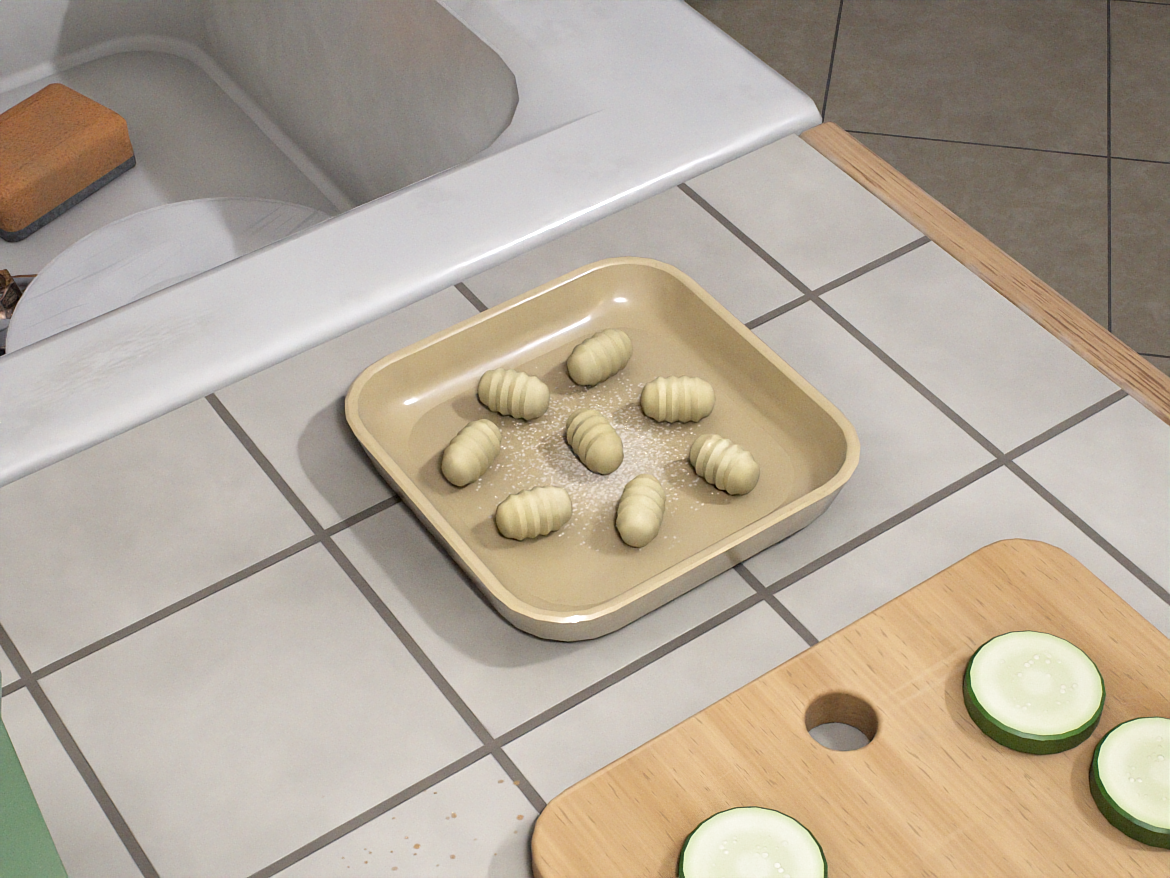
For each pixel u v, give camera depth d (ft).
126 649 2.130
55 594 2.185
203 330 2.468
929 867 1.863
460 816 1.977
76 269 3.395
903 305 2.509
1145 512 2.258
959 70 7.941
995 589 2.102
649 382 2.312
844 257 2.576
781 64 7.981
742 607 2.164
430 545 2.231
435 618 2.157
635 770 1.943
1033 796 1.918
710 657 2.116
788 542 2.230
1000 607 2.085
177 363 2.426
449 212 2.628
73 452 2.349
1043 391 2.398
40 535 2.246
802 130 2.788
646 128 2.754
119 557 2.222
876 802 1.915
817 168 2.708
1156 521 2.248
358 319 2.500
